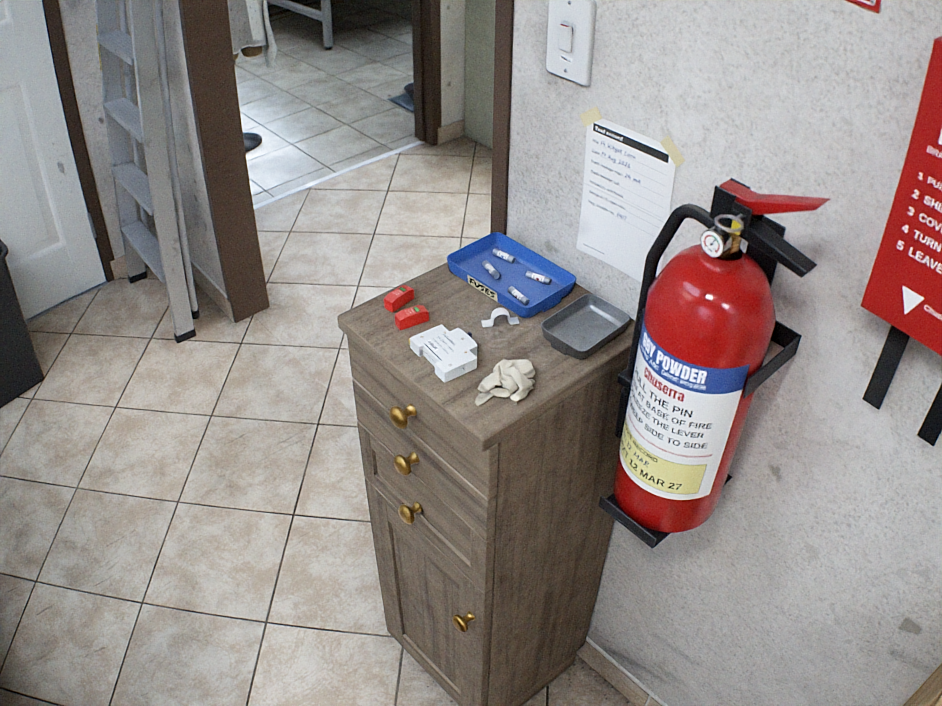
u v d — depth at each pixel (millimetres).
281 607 1813
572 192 1142
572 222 1170
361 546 1961
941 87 613
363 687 1663
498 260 1237
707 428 915
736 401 897
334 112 3874
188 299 2476
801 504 1041
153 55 2002
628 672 1609
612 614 1558
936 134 638
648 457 979
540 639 1466
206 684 1640
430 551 1283
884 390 832
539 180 1185
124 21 2213
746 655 1271
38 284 2582
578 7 964
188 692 1619
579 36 986
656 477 987
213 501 2049
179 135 2343
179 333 2510
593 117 1043
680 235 1020
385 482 1311
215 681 1648
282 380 2411
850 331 871
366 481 1367
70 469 2105
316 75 4268
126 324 2605
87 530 1947
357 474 2138
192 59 2028
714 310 829
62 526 1949
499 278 1202
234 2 3135
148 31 1955
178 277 2412
